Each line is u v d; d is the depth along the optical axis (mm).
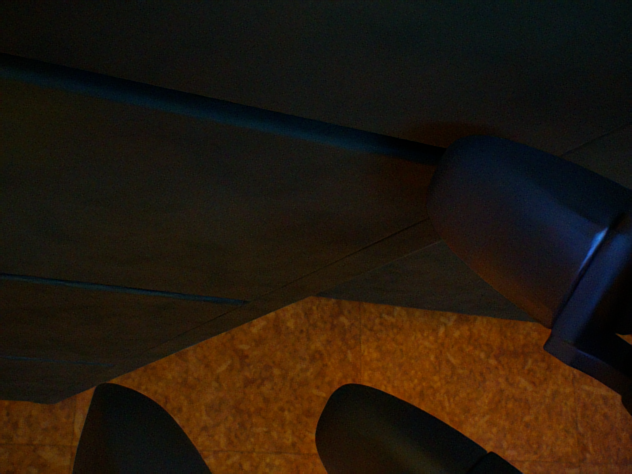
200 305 340
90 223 238
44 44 143
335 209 224
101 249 263
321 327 953
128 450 97
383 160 191
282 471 892
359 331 974
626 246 130
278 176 201
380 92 159
